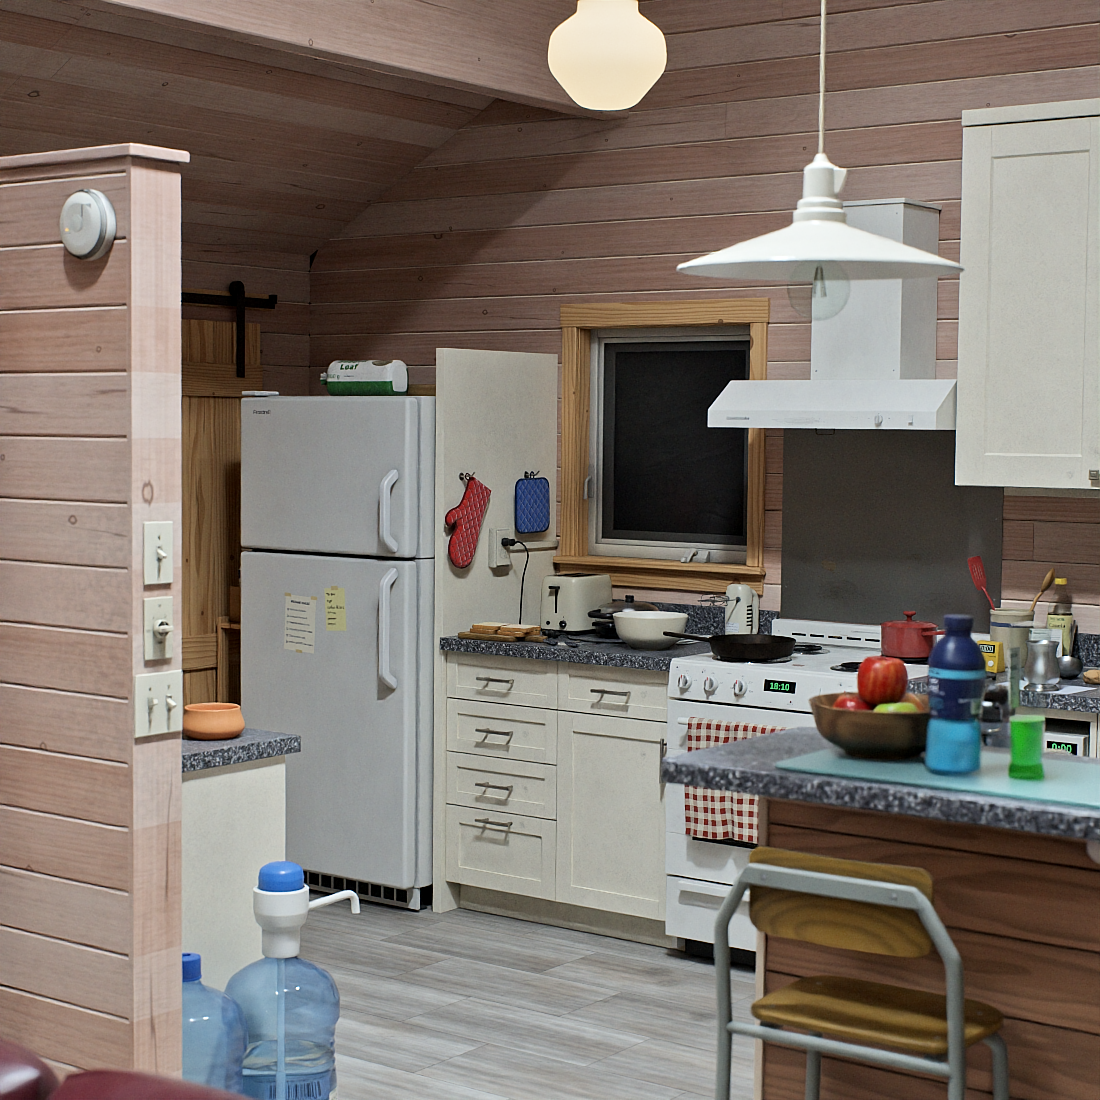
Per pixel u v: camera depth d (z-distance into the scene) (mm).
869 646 6276
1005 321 5663
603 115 6747
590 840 6295
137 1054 3761
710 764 2978
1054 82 5903
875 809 2812
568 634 6695
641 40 4947
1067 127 5523
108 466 3721
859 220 6029
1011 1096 3021
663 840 6122
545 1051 5187
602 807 6262
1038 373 5613
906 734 2938
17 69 5774
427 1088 4890
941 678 2841
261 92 6437
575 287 6958
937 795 2756
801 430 6452
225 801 4331
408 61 5887
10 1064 2077
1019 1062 3002
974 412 5724
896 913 2783
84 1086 1994
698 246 6655
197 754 4245
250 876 4403
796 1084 3233
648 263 6775
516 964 6017
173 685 3782
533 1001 5634
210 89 6296
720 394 6167
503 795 6493
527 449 6897
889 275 3205
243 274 7414
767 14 6461
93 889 3800
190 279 7205
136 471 3692
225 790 4329
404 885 6557
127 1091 1957
